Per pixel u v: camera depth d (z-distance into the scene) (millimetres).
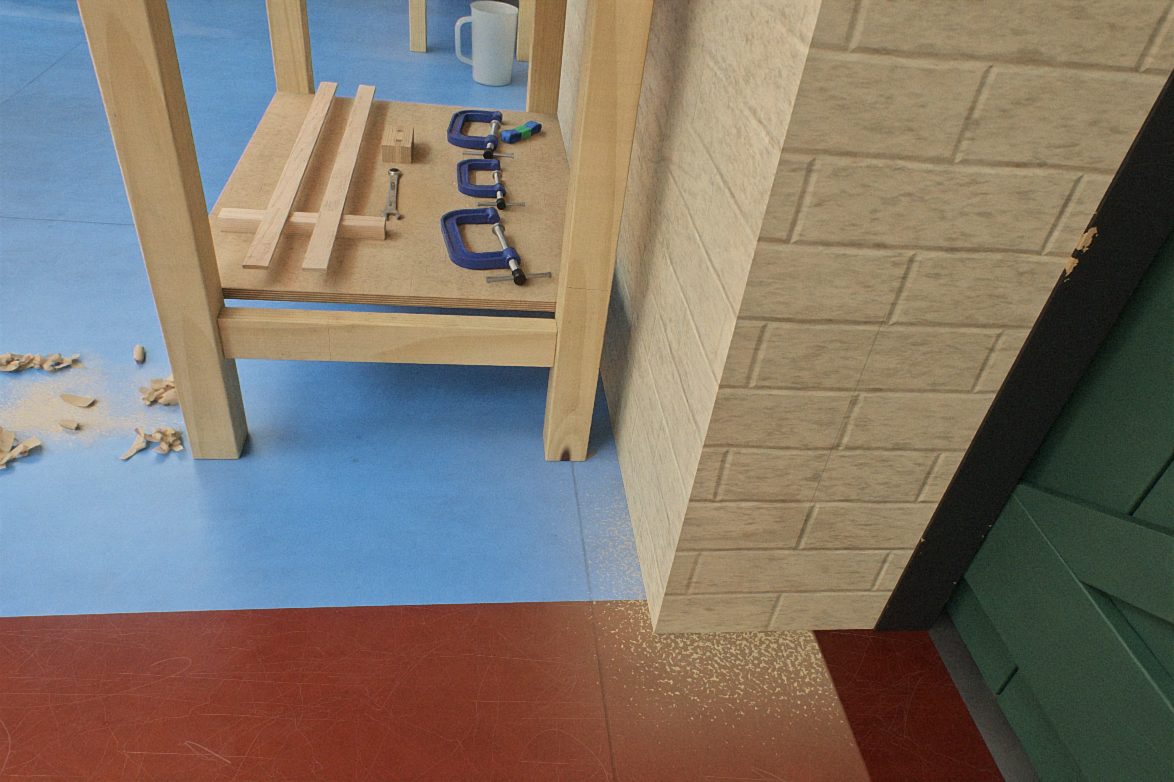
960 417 818
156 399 1202
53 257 1472
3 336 1283
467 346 1077
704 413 800
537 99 1651
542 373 1370
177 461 1117
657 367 994
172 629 917
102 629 908
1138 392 764
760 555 916
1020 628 881
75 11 2543
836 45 578
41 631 899
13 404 1168
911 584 975
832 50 580
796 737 900
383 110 1573
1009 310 742
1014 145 642
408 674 905
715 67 790
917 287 714
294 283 1061
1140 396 762
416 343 1065
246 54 2436
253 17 2726
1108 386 798
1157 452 743
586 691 914
